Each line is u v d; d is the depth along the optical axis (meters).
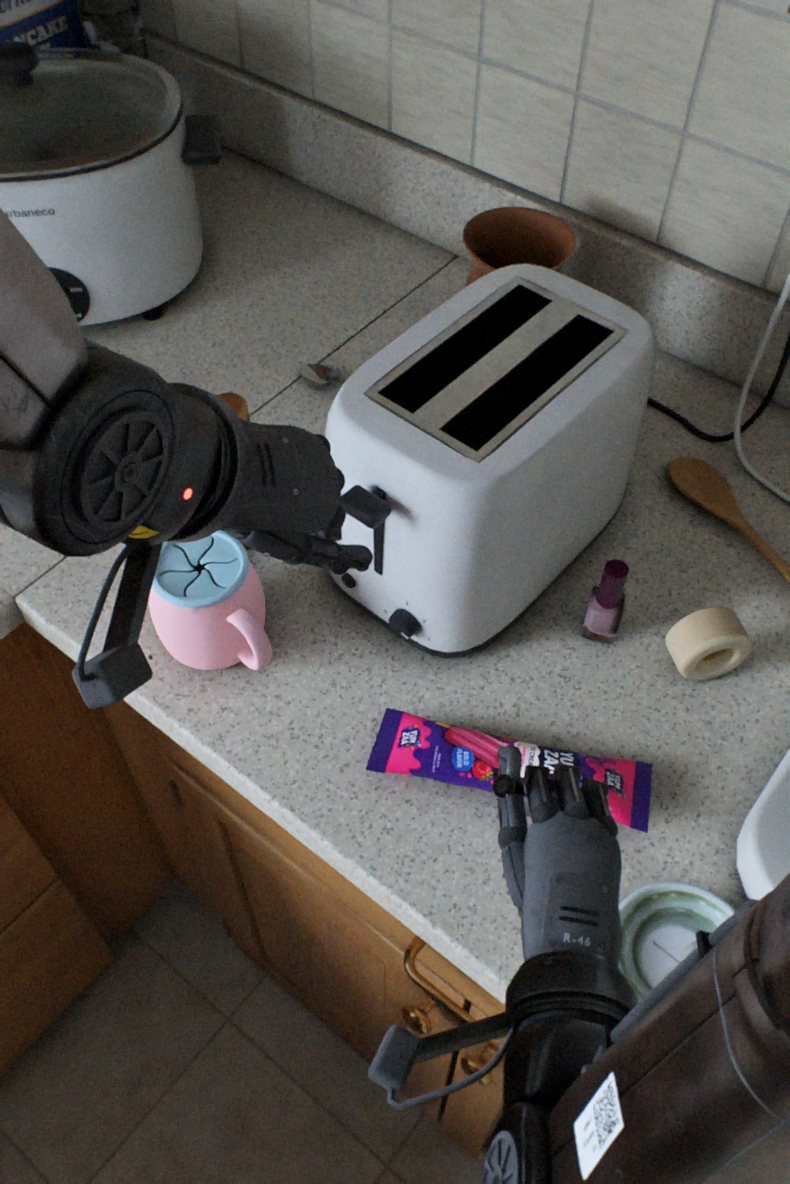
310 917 1.021
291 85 1.134
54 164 0.886
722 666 0.768
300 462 0.461
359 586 0.786
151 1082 1.430
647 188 0.929
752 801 0.717
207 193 1.193
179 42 1.207
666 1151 0.338
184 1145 1.382
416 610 0.749
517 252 0.964
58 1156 1.373
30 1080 1.431
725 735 0.750
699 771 0.732
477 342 0.773
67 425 0.294
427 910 0.667
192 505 0.384
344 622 0.811
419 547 0.694
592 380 0.708
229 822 0.981
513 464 0.657
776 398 0.968
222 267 1.103
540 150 0.977
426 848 0.694
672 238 0.945
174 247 1.008
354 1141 1.387
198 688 0.772
